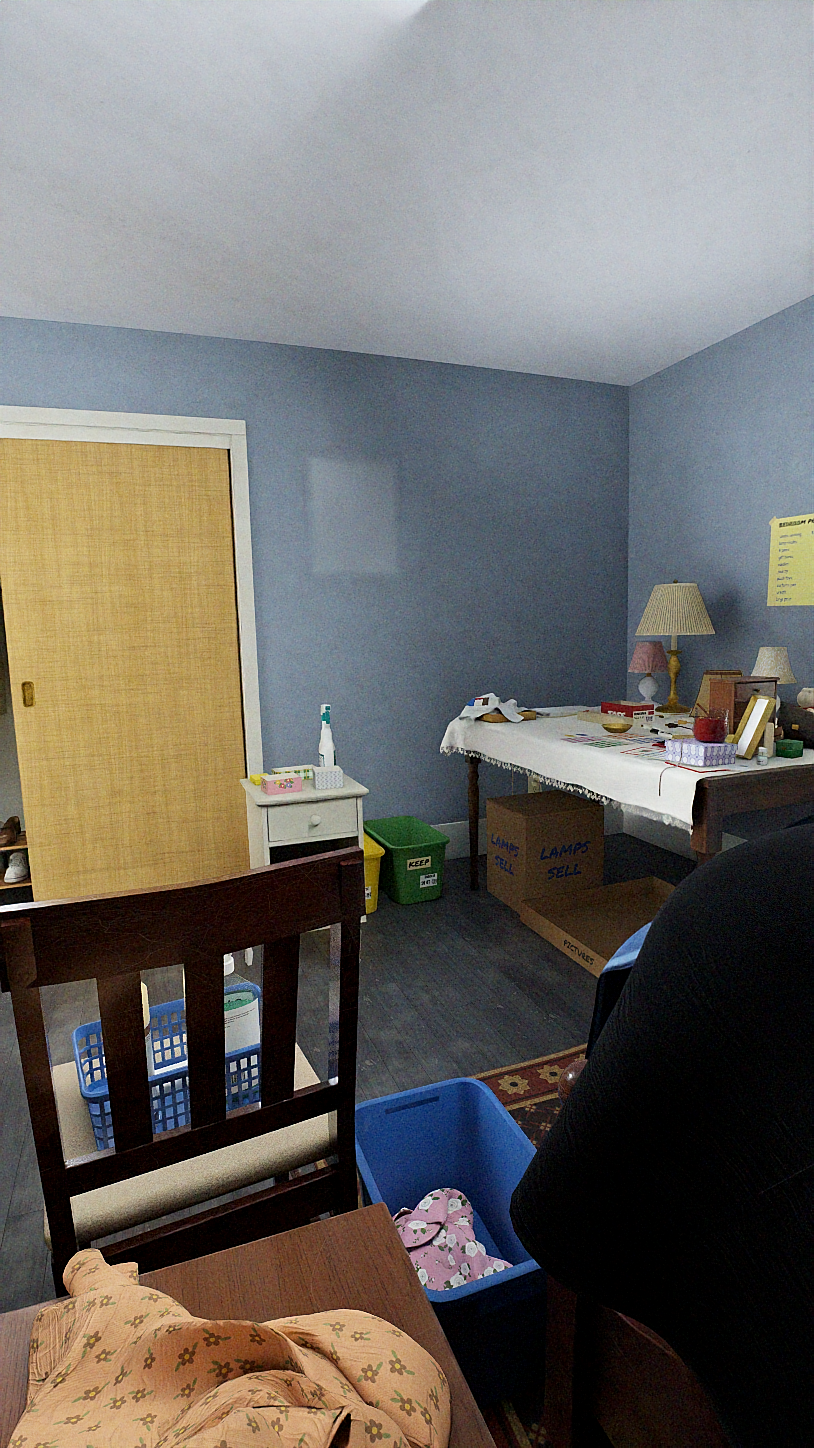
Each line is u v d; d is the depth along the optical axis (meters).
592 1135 0.533
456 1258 1.174
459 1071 1.834
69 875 2.947
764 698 1.959
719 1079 0.475
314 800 2.300
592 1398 0.819
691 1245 0.523
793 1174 0.439
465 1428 0.543
